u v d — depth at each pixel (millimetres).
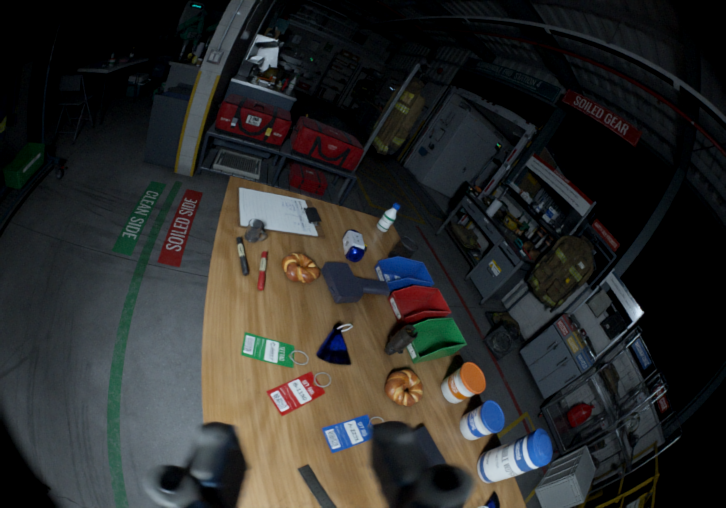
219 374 419
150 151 1777
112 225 1225
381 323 766
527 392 2208
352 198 3437
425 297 941
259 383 453
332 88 8356
